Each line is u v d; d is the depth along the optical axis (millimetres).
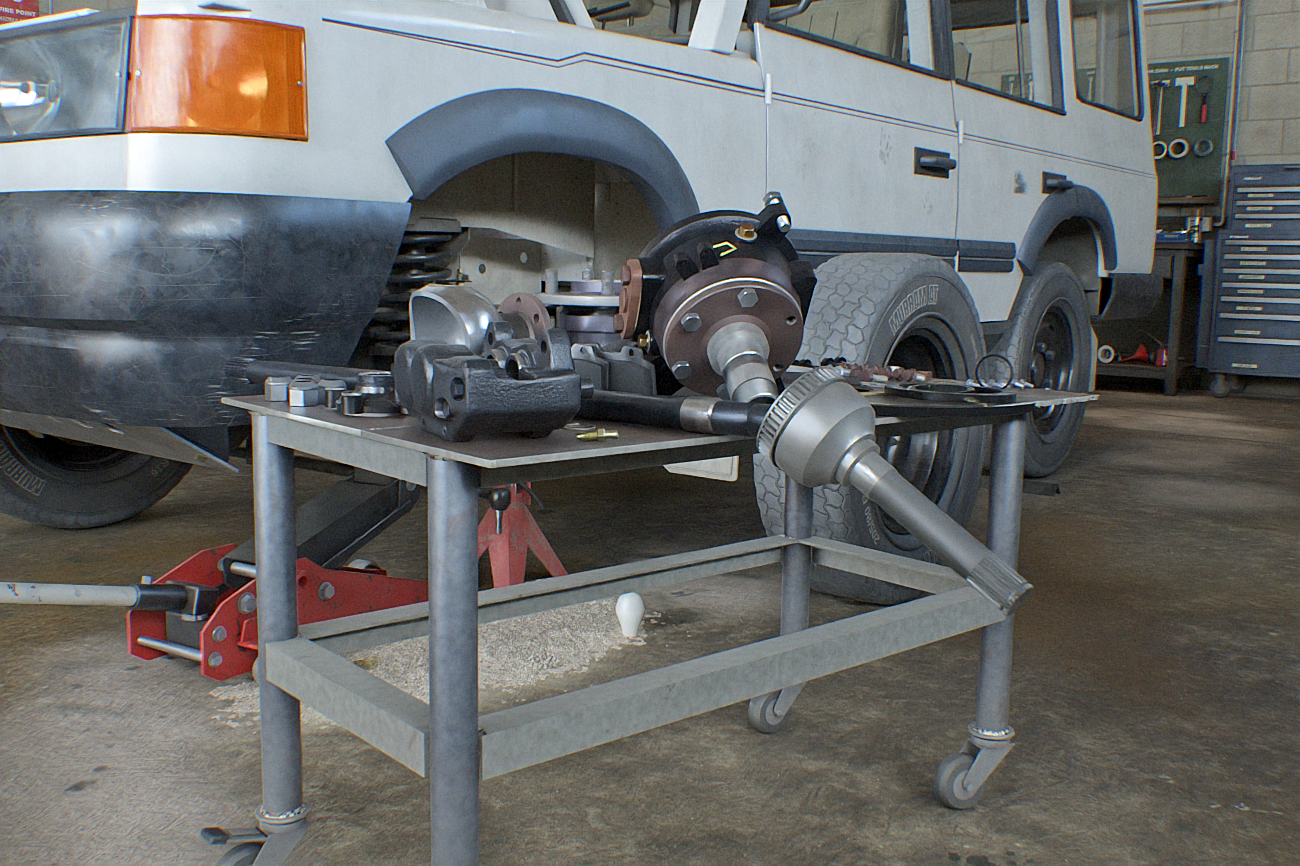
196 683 2038
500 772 1069
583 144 2116
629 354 1258
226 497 3620
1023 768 1750
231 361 1503
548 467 1073
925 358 2685
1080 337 4314
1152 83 7452
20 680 2034
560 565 2743
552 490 3825
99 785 1637
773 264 1216
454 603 1021
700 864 1454
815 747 1815
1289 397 7147
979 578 953
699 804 1617
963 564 959
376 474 2378
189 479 3901
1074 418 4340
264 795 1330
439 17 1882
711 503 3661
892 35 3463
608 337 1462
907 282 2430
